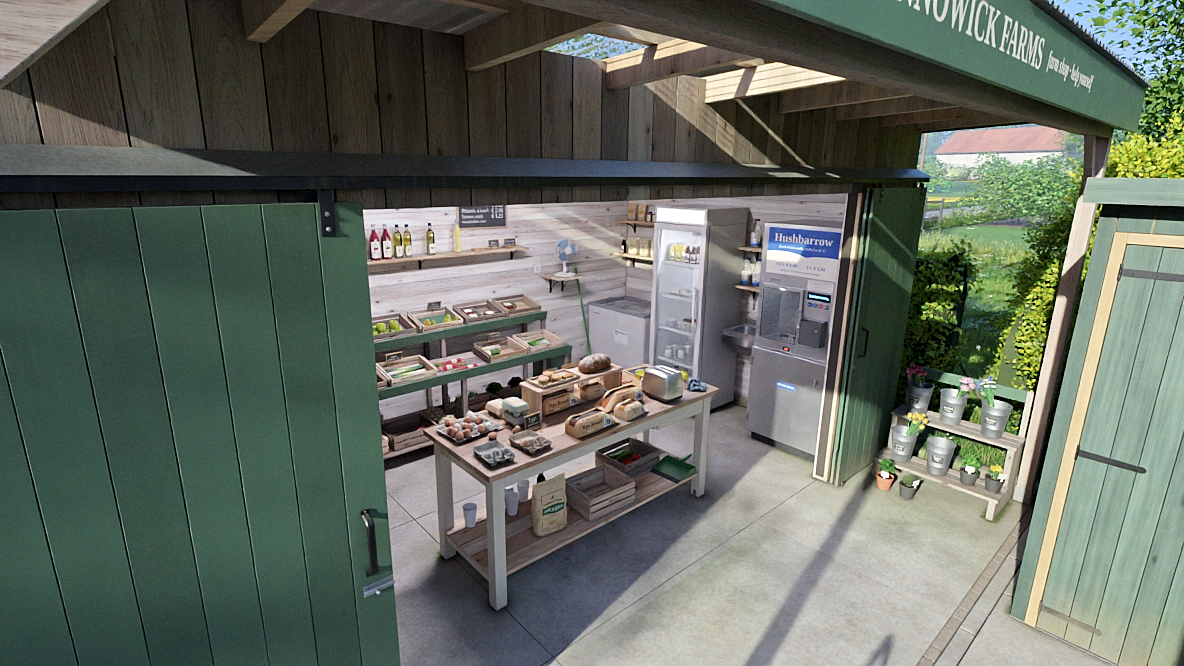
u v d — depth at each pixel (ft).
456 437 10.281
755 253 17.848
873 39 3.837
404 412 17.103
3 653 4.216
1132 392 8.420
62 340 4.101
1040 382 12.949
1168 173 13.573
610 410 11.710
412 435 14.948
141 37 4.332
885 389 14.930
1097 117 8.917
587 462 15.214
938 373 14.632
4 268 3.839
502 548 9.856
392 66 5.576
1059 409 9.104
